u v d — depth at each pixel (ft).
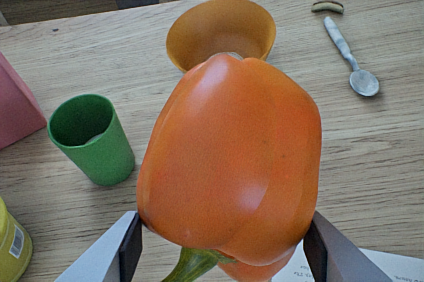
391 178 1.597
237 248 0.516
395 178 1.595
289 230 0.519
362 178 1.614
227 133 0.505
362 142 1.697
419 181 1.575
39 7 6.688
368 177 1.613
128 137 1.893
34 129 1.973
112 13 2.378
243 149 0.504
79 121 1.708
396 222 1.507
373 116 1.754
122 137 1.640
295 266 1.448
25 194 1.813
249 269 0.595
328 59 1.956
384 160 1.640
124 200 1.722
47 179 1.837
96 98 1.636
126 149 1.689
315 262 0.533
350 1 2.134
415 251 1.447
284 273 1.441
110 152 1.595
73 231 1.683
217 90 0.530
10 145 1.972
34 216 1.748
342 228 1.523
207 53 2.067
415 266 1.395
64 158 1.884
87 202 1.744
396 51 1.918
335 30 1.986
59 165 1.868
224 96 0.523
